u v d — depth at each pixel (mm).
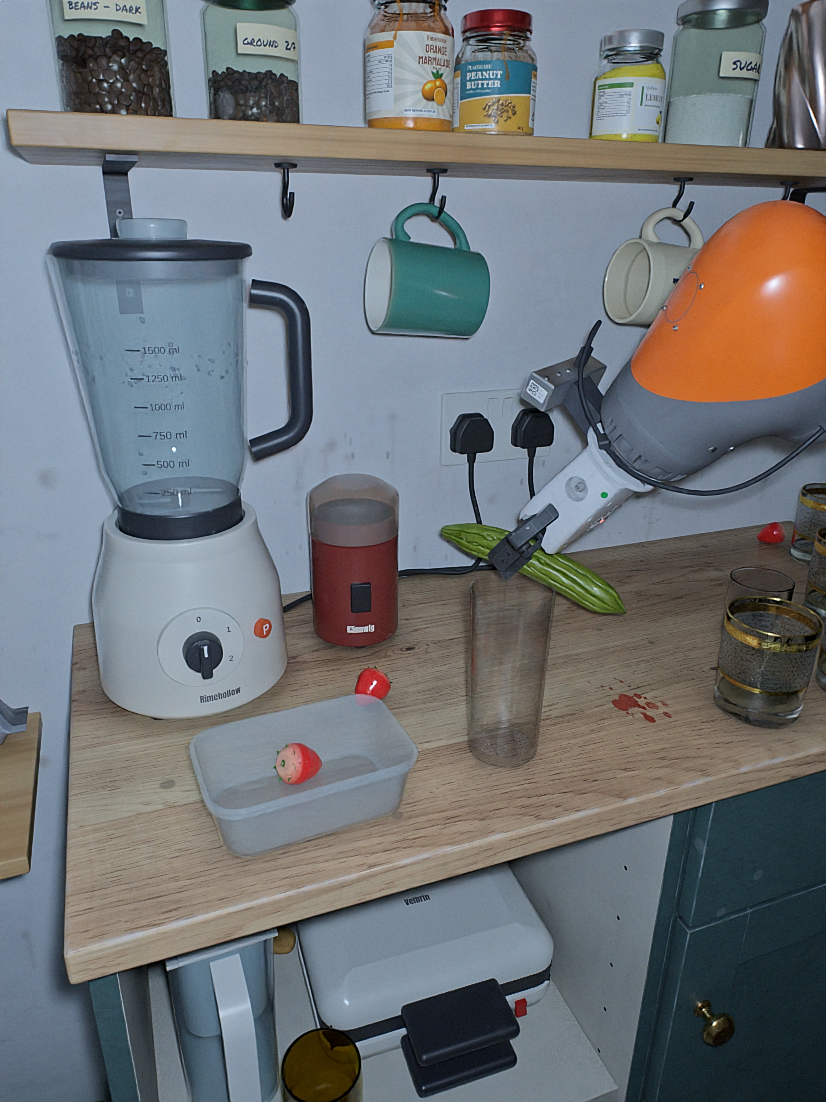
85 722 689
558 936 918
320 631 815
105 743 661
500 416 942
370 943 864
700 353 532
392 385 890
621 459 639
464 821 580
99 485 816
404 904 914
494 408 933
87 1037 1069
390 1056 858
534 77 717
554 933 927
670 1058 786
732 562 1031
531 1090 826
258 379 835
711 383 539
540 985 890
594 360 700
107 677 688
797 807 708
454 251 711
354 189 801
